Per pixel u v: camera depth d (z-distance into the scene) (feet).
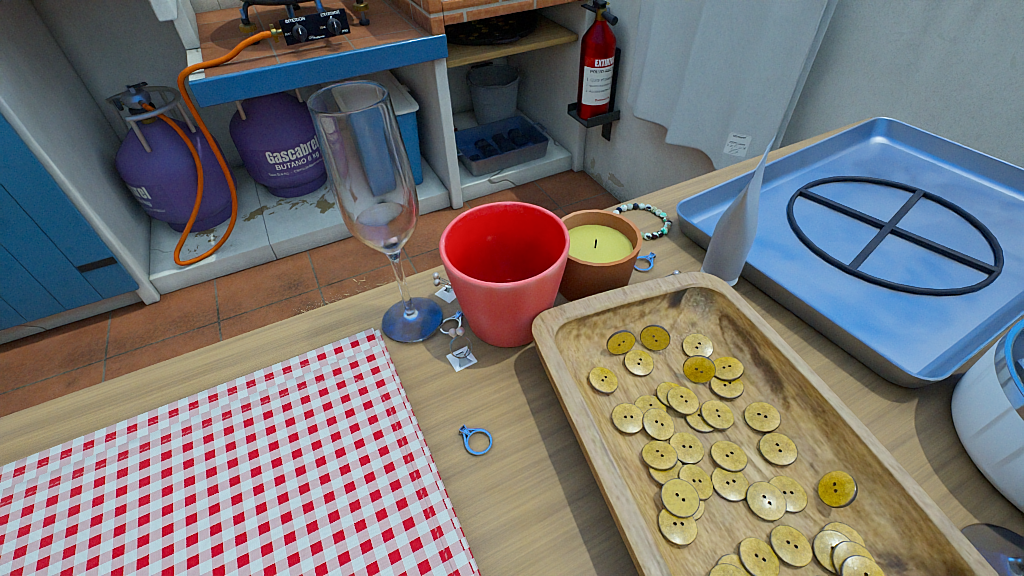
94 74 5.249
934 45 2.758
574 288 1.514
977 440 1.130
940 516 0.935
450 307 1.569
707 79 3.894
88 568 1.025
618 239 1.557
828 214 1.844
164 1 3.612
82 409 1.333
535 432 1.252
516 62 7.034
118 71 5.325
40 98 4.124
